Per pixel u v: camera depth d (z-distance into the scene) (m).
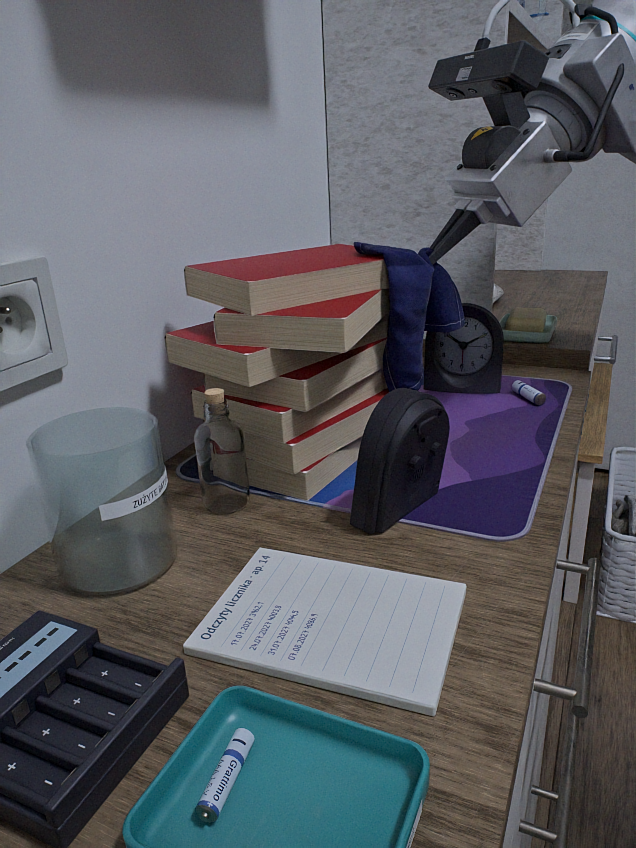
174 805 0.284
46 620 0.367
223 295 0.518
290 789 0.289
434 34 0.764
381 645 0.365
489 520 0.492
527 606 0.401
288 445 0.516
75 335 0.500
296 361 0.526
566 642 1.563
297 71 0.771
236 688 0.326
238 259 0.586
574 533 1.622
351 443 0.585
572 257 2.110
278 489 0.546
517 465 0.574
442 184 0.822
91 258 0.506
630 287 2.071
